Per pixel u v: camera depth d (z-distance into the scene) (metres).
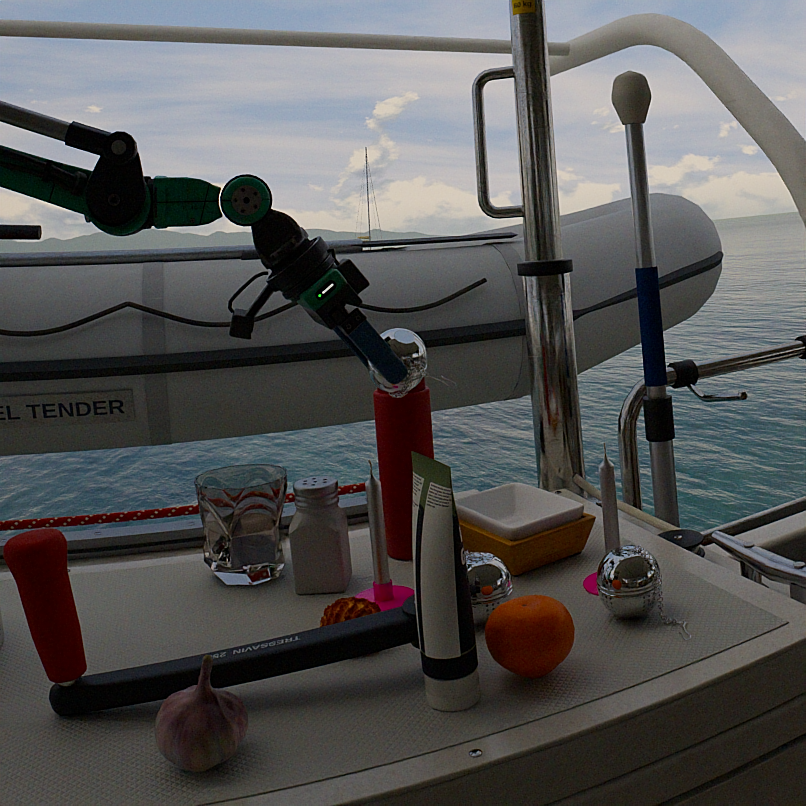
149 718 0.405
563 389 0.942
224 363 1.546
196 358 1.521
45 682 0.430
